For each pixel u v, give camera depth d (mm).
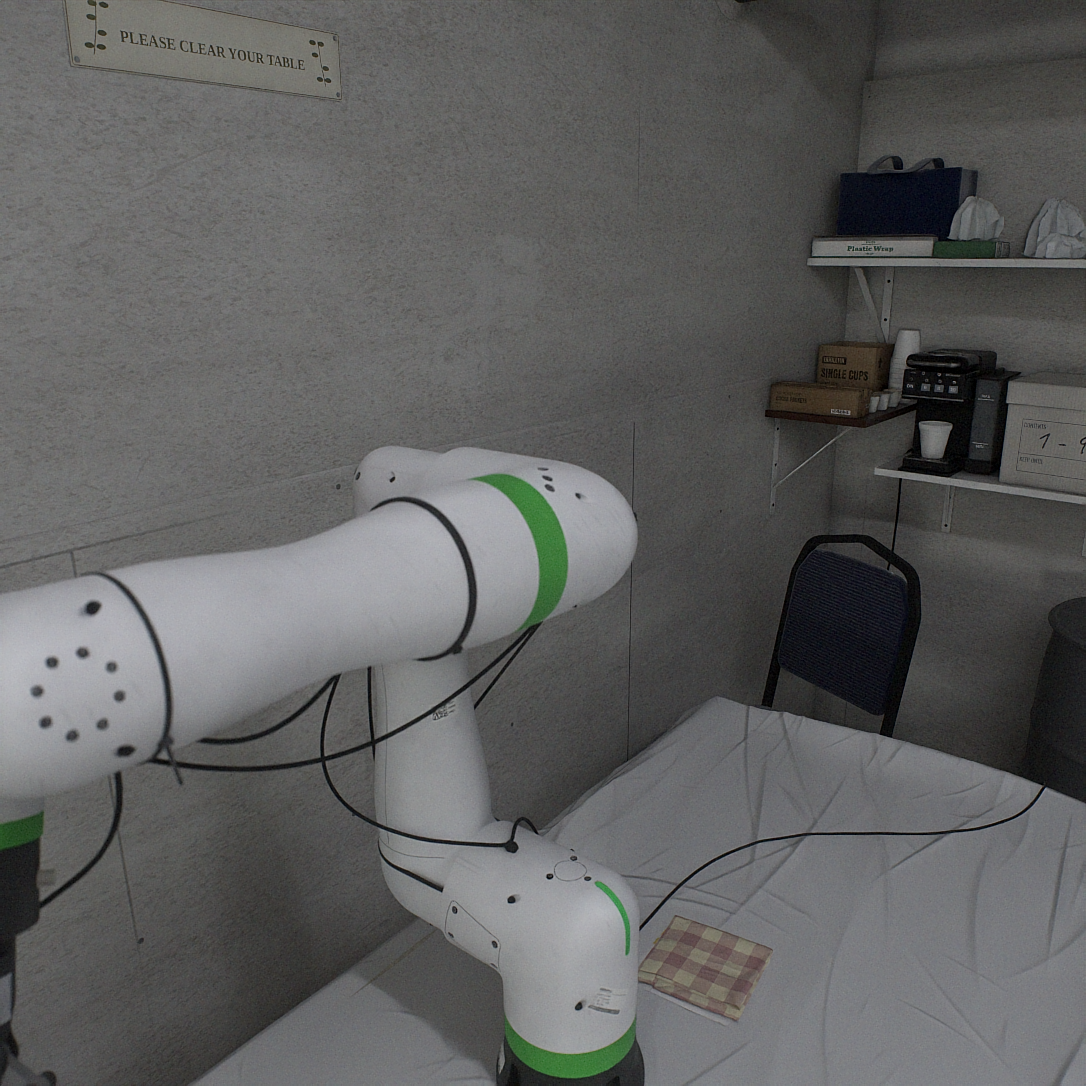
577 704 2090
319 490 1441
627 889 902
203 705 491
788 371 2592
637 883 1283
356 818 1628
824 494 2939
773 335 2487
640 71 1856
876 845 1358
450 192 1534
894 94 2591
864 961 1136
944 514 2767
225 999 1477
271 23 1237
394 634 601
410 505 647
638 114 1876
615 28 1775
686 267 2109
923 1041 1017
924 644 2901
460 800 958
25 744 419
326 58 1310
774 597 2790
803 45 2336
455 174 1536
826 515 2981
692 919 1213
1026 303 2501
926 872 1298
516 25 1578
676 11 1911
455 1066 993
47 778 436
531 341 1754
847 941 1168
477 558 639
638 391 2052
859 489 2923
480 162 1573
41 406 1105
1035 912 1215
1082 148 2336
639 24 1828
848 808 1451
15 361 1074
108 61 1089
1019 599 2688
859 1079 971
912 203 2427
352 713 1577
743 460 2483
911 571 2056
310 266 1356
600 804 1430
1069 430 2254
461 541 632
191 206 1202
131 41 1104
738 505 2508
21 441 1095
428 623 617
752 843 1359
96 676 444
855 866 1313
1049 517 2586
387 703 936
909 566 2068
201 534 1300
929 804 1458
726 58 2082
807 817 1429
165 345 1210
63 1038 1271
